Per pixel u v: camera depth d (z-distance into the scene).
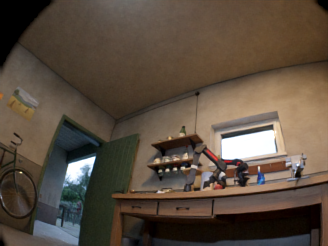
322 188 0.887
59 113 2.557
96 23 1.726
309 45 1.671
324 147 1.469
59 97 2.557
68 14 1.480
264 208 1.056
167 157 2.336
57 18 1.481
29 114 2.015
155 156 2.651
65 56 2.170
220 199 1.246
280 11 1.381
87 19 1.637
